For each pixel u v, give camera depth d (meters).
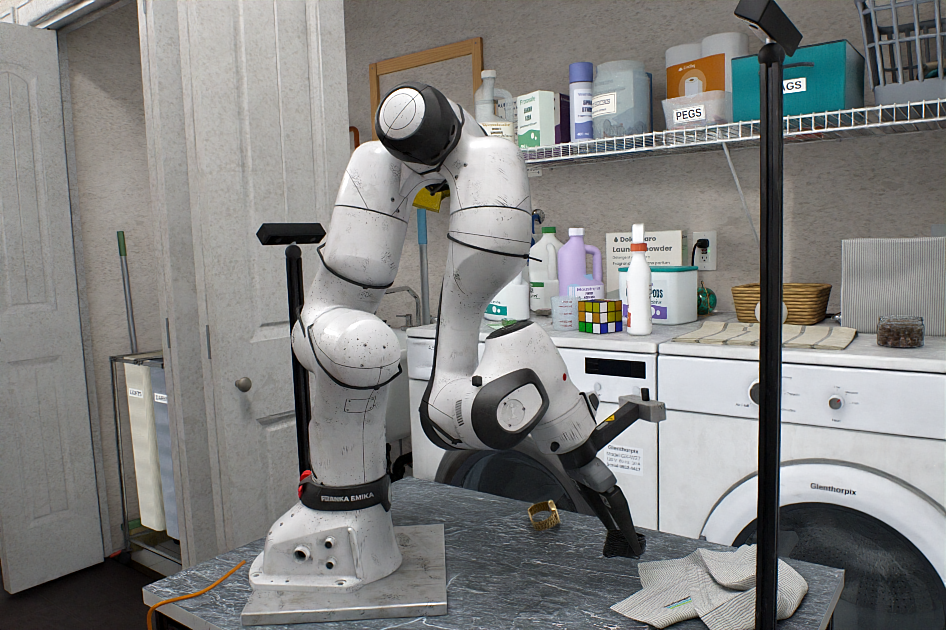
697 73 1.926
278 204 1.541
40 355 2.535
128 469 2.941
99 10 2.404
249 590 1.037
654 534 1.185
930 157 1.778
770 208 0.766
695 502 1.437
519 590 1.012
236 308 1.462
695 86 1.936
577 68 1.915
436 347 1.005
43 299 2.542
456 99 2.651
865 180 1.873
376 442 1.025
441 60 2.661
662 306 1.736
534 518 1.274
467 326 1.003
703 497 1.425
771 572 0.801
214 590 1.040
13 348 2.464
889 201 1.845
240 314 1.470
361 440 1.006
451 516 1.298
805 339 1.391
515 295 1.907
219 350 1.435
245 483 1.494
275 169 1.531
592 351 1.538
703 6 2.077
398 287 2.692
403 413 2.378
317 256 1.631
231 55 1.429
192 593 1.018
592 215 2.368
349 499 1.005
